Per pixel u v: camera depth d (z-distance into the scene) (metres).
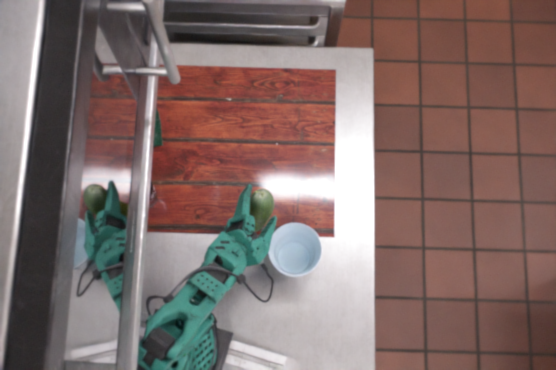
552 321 2.137
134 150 0.775
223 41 1.571
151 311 1.248
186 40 1.571
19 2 0.564
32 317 0.506
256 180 1.304
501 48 2.354
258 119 1.333
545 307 2.147
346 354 1.232
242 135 1.325
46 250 0.518
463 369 2.101
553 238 2.199
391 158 2.259
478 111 2.299
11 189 0.527
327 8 1.399
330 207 1.292
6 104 0.543
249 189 1.138
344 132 1.331
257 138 1.324
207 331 1.081
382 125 2.286
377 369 2.100
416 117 2.293
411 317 2.138
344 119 1.337
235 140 1.323
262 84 1.350
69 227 0.541
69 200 0.539
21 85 0.547
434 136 2.278
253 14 1.491
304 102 1.342
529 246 2.192
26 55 0.553
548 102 2.308
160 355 0.963
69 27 0.561
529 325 2.134
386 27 2.370
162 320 0.987
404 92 2.314
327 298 1.255
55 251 0.518
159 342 0.957
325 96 1.345
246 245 1.093
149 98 0.855
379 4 2.391
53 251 0.518
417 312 2.141
